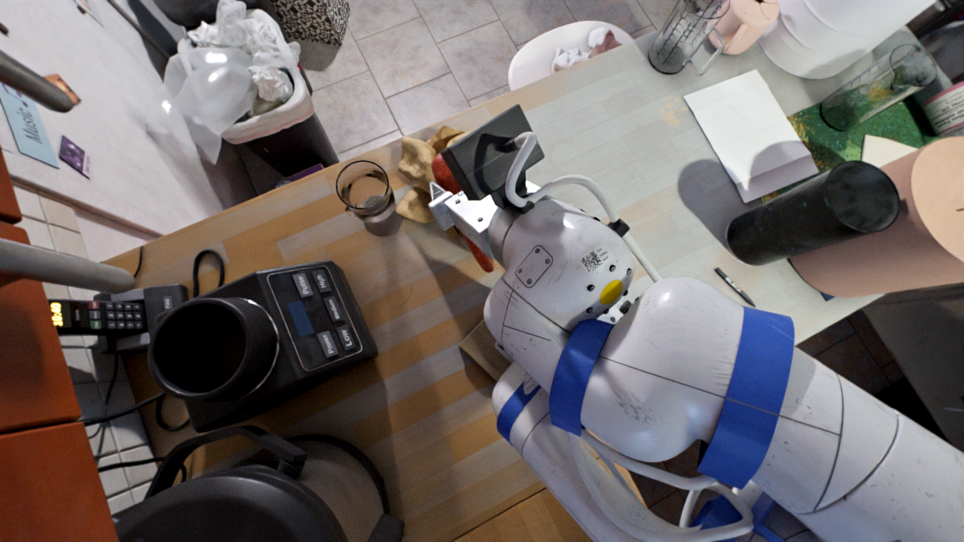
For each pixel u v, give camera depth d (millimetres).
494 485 596
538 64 1084
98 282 158
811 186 526
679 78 756
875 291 618
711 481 235
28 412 148
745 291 676
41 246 563
